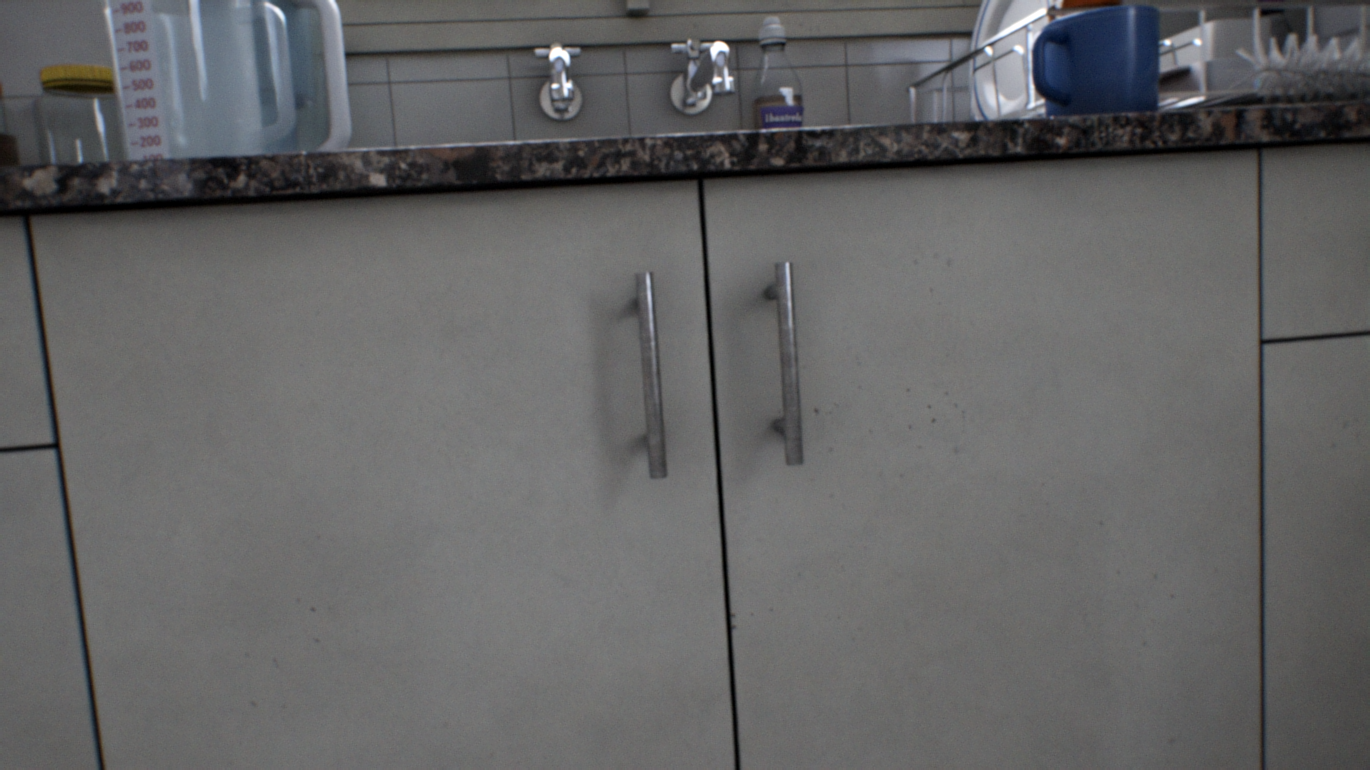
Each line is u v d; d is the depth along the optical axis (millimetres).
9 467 571
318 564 602
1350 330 691
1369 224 685
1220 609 697
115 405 576
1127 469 676
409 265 593
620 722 640
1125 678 691
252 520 594
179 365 579
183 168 546
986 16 1037
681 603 638
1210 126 634
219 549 592
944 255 642
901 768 672
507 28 1126
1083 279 658
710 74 1012
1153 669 694
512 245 601
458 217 594
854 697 662
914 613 663
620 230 609
